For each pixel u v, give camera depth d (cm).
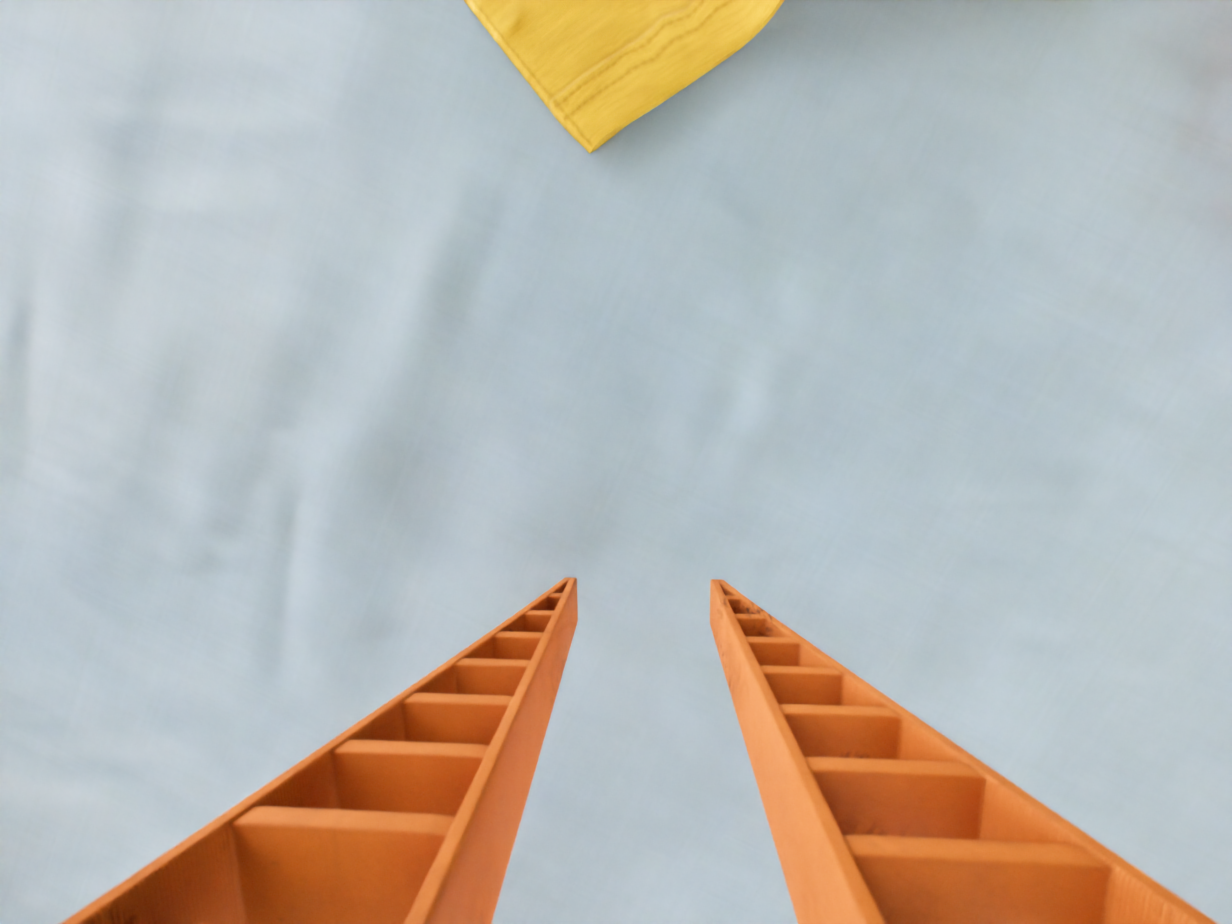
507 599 17.5
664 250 15.6
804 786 6.1
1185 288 14.7
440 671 9.0
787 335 15.7
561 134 15.3
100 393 17.5
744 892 18.4
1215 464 15.3
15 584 18.8
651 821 18.2
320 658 18.3
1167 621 16.0
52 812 20.0
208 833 5.5
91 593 18.6
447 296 16.2
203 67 15.8
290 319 16.7
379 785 6.9
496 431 16.7
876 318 15.4
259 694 18.7
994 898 5.1
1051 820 5.5
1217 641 16.0
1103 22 14.0
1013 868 5.1
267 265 16.5
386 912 5.7
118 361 17.3
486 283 16.1
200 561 18.1
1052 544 15.9
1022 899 5.1
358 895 5.7
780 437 16.1
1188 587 15.8
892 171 14.8
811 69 14.6
